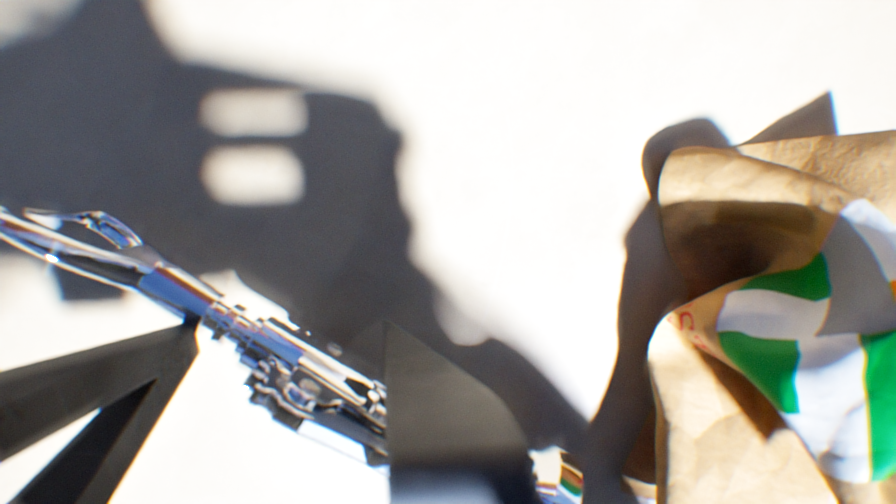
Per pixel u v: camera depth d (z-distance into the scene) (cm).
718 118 17.8
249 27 16.8
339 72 17.0
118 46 16.6
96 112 16.7
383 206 17.4
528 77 17.4
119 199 16.9
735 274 18.0
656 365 16.6
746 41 17.7
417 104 17.2
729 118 17.9
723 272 17.8
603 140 17.7
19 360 17.1
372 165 17.3
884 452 11.2
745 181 15.2
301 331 16.7
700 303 15.3
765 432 17.0
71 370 10.3
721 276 17.7
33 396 9.2
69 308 17.1
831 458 11.9
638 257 18.0
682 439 15.7
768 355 13.2
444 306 17.8
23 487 10.6
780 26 17.7
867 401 11.5
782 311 14.1
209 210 17.1
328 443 11.9
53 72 16.5
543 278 17.9
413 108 17.2
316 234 17.3
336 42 16.9
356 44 17.0
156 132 16.8
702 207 17.0
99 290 17.1
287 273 17.4
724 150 16.1
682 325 15.8
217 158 17.0
